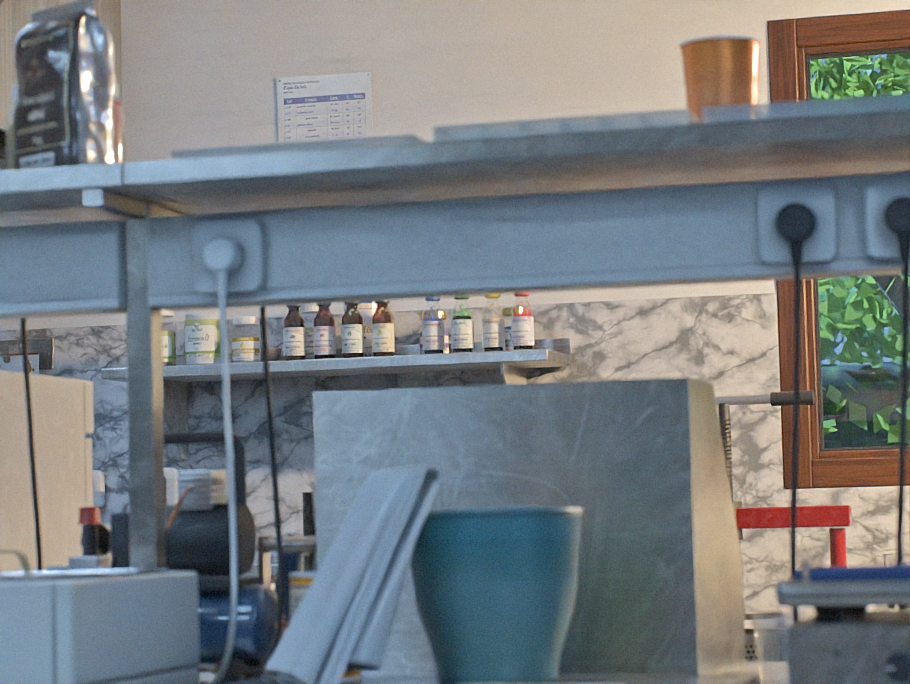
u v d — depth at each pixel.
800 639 2.140
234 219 2.692
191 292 2.718
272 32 5.186
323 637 2.310
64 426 3.146
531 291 2.659
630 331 4.935
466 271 2.635
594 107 4.987
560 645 2.393
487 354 4.776
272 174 2.577
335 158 2.559
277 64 5.178
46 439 3.091
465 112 5.060
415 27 5.101
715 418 2.838
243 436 5.142
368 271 2.665
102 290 2.748
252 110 5.187
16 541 2.994
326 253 2.680
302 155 2.569
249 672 2.848
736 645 2.917
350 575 2.328
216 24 5.222
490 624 2.345
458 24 5.076
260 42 5.192
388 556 2.317
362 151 2.552
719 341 4.885
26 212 2.828
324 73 5.149
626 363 4.932
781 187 2.531
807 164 2.596
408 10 5.108
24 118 2.735
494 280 2.626
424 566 2.377
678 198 2.578
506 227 2.627
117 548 2.859
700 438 2.729
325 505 2.773
